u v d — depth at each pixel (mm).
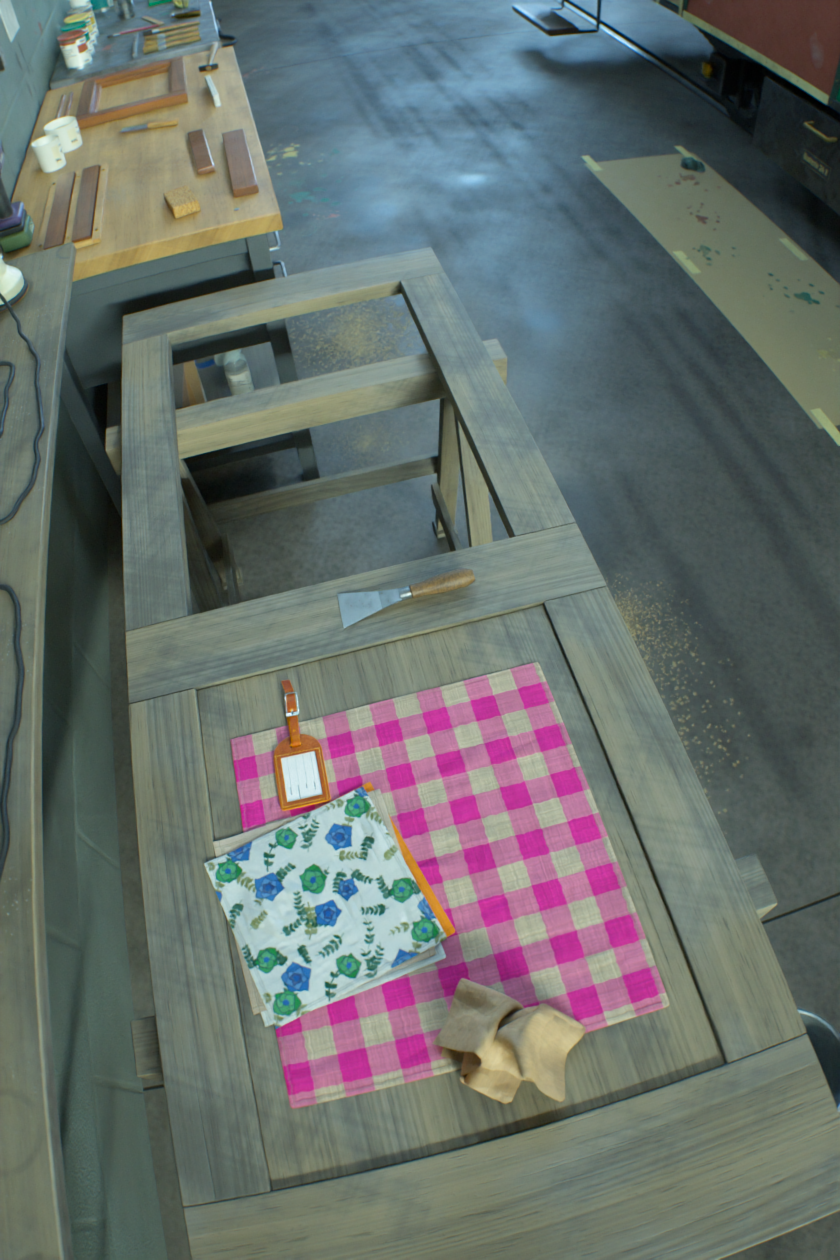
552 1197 724
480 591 1163
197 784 1021
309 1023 849
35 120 2335
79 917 1462
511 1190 732
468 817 975
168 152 1961
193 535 1614
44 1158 571
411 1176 747
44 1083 607
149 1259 1228
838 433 2403
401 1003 856
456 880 932
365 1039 836
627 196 3347
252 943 901
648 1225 699
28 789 768
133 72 2389
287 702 1075
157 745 1057
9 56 2117
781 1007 810
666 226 3177
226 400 1509
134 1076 1473
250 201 1728
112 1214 1166
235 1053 829
